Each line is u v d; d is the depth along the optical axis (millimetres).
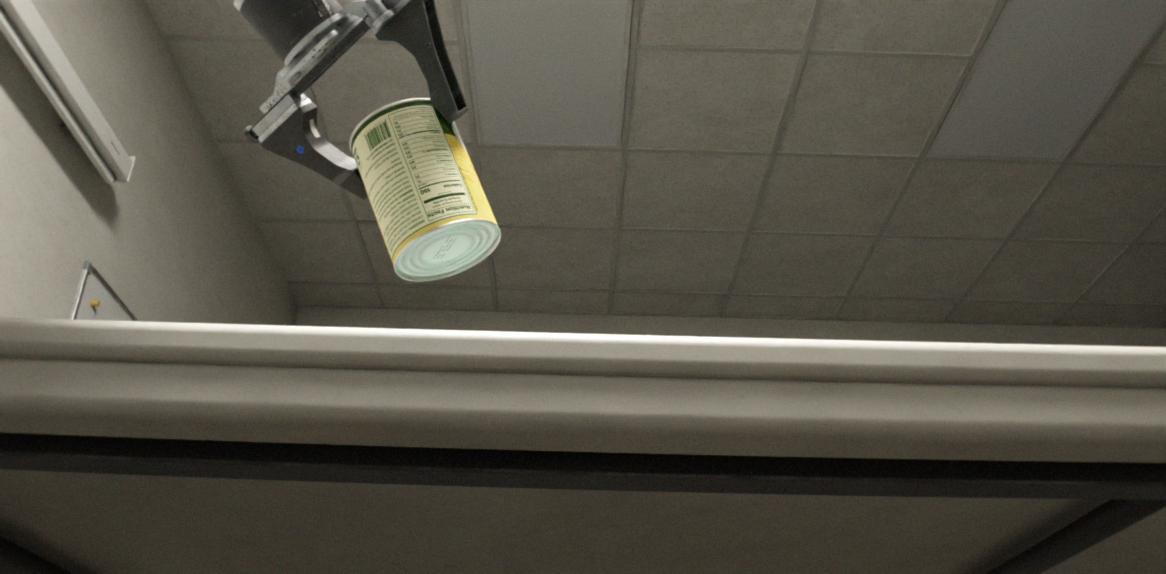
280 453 452
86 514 644
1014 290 5009
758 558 693
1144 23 3304
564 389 415
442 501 587
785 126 3889
